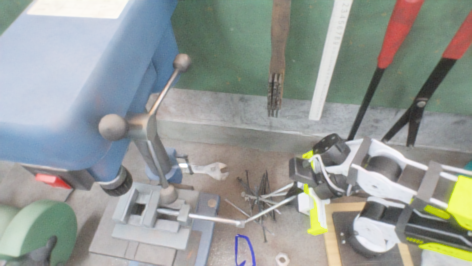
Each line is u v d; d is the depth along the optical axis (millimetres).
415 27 495
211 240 788
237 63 631
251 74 650
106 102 292
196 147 970
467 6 453
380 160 524
